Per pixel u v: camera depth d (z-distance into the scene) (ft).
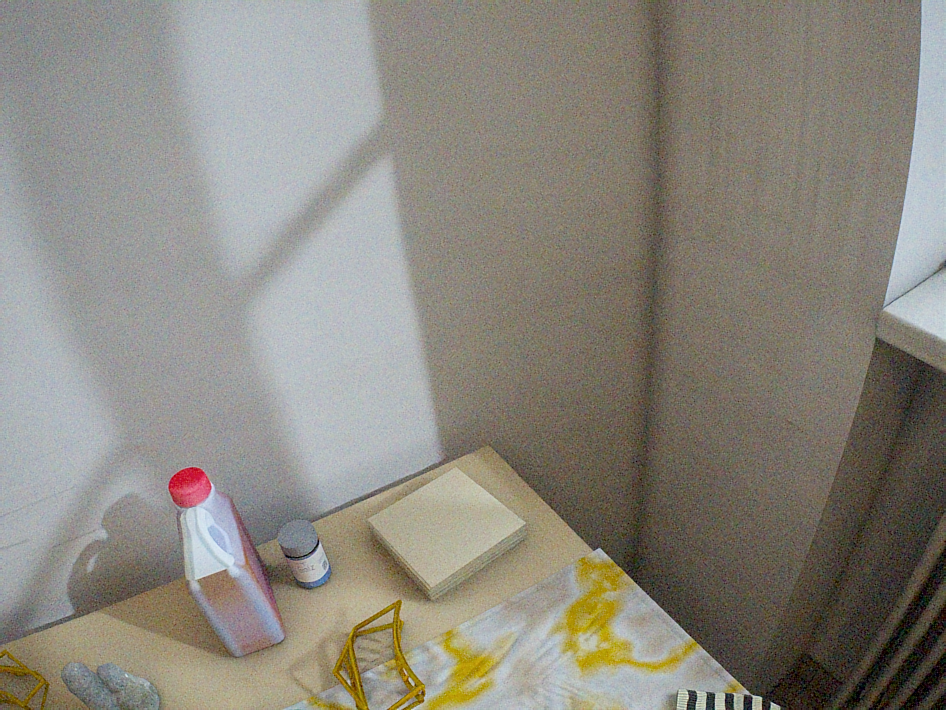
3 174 1.376
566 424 3.075
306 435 2.317
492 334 2.577
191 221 1.761
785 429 2.520
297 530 2.002
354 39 1.770
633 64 2.340
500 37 2.011
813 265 2.121
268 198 1.861
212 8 1.509
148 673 1.750
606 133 2.425
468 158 2.165
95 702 1.474
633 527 3.882
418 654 1.816
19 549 1.833
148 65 1.488
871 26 1.544
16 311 1.557
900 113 1.592
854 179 1.839
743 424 2.746
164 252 1.755
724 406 2.823
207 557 1.578
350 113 1.875
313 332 2.149
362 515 2.353
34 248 1.520
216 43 1.564
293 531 1.999
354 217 2.043
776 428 2.566
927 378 2.447
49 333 1.646
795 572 2.720
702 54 2.186
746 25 1.955
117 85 1.465
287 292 2.034
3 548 1.791
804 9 1.725
